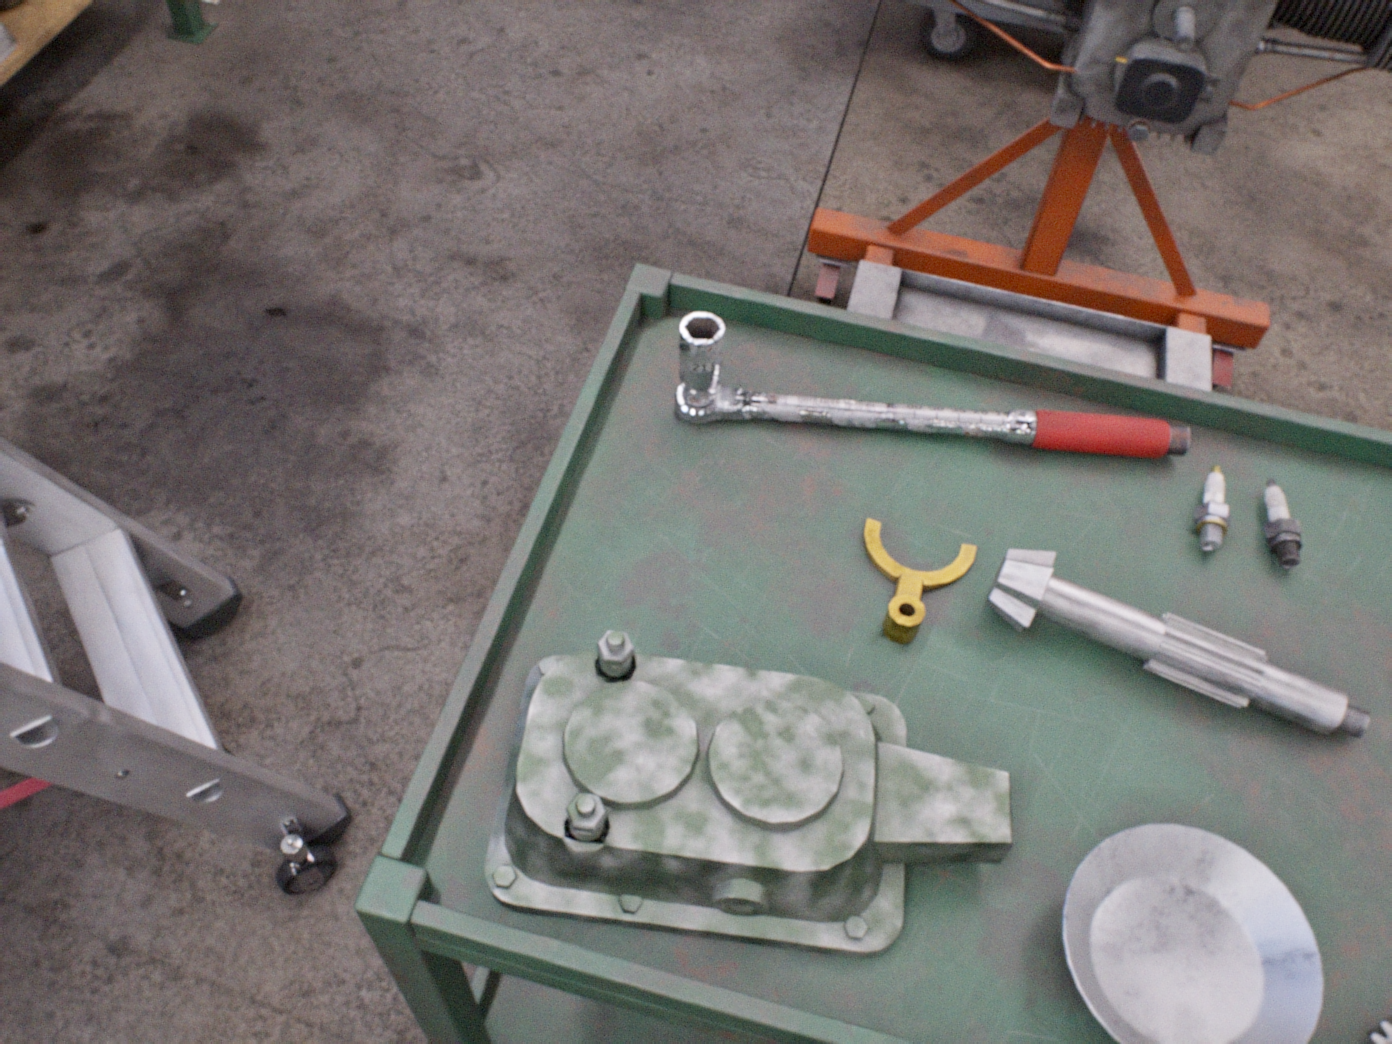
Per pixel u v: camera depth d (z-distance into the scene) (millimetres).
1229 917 613
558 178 2385
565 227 2296
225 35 2640
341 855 1539
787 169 2436
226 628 1732
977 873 634
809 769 594
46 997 1414
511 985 924
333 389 2020
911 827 601
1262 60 2781
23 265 2169
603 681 627
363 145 2422
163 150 2386
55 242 2210
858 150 2486
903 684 701
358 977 1448
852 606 732
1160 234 1929
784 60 2674
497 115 2502
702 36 2718
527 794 587
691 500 775
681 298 871
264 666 1698
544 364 2077
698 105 2555
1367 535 784
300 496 1882
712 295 861
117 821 1550
